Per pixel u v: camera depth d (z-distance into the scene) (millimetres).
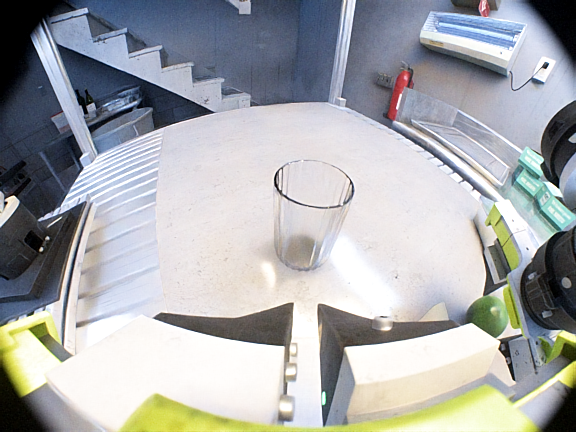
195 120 541
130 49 669
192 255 211
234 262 211
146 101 1469
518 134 523
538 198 414
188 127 495
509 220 99
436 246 246
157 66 839
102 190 284
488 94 584
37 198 608
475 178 433
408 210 295
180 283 185
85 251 188
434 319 149
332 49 1463
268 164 351
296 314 177
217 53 1532
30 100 561
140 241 215
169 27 1023
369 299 190
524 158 423
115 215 241
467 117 769
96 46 475
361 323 52
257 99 2248
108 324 132
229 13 1200
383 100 1326
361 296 193
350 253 230
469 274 211
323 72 1746
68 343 91
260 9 1290
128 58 668
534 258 60
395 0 672
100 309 140
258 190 297
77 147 1203
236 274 201
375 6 820
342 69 647
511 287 78
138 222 236
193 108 1875
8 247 66
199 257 210
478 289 192
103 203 258
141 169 335
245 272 204
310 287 198
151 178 312
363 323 52
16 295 66
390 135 554
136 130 879
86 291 148
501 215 106
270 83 2152
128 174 323
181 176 316
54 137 757
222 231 239
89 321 130
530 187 436
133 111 1067
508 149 602
